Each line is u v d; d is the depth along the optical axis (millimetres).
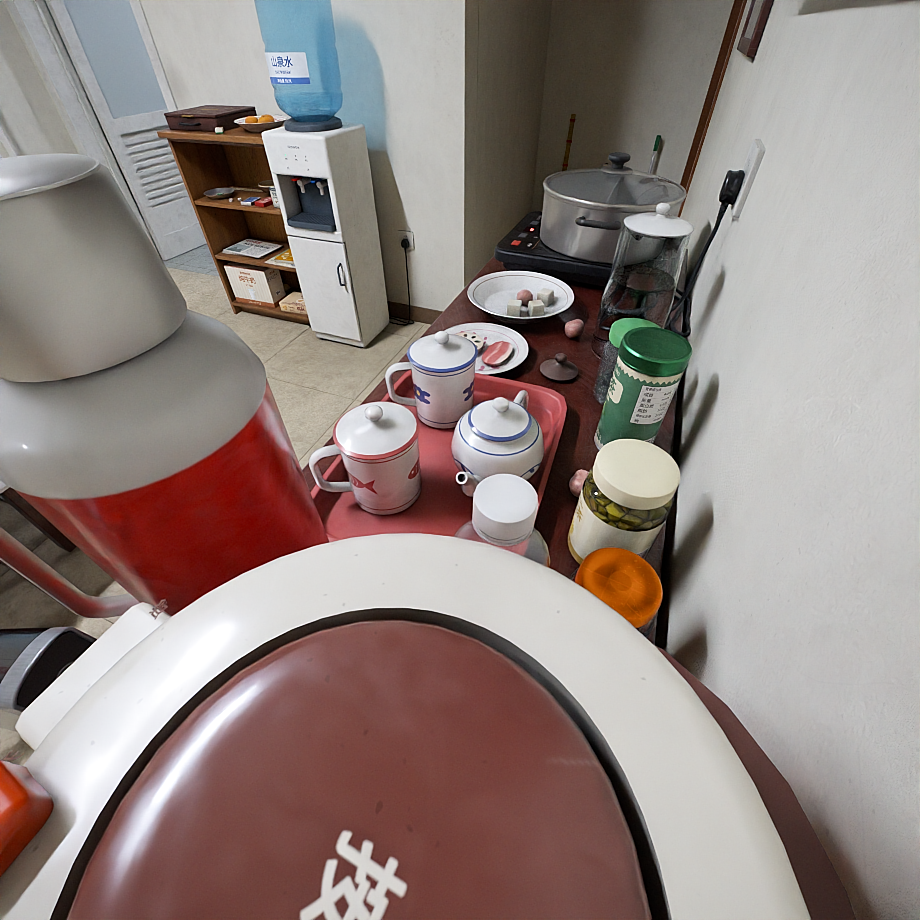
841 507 204
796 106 473
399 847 64
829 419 236
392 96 1831
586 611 97
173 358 192
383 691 78
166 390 186
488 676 81
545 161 2930
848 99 327
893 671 147
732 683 261
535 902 59
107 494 184
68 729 80
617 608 291
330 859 63
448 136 1857
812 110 411
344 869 63
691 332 778
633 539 382
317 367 2228
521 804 67
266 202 2085
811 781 170
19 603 1329
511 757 71
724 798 73
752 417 356
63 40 2344
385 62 1756
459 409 579
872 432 196
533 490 229
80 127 2544
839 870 144
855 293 244
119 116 2684
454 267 2253
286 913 59
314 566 104
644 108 2556
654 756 77
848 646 173
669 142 2619
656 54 2380
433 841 65
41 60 2295
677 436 645
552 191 842
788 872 68
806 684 192
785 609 227
